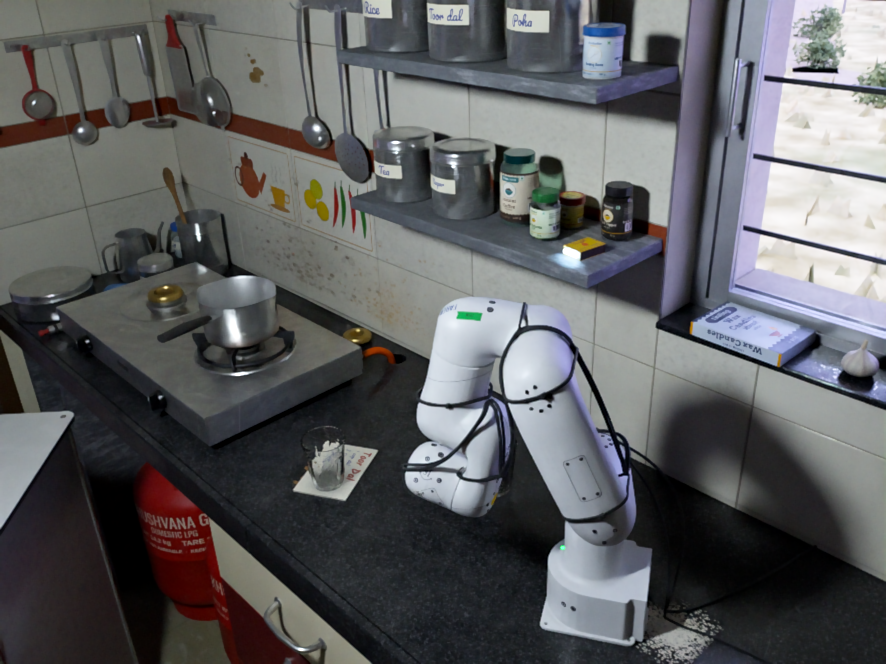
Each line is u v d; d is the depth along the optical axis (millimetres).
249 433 1613
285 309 1911
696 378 1330
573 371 906
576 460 915
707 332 1269
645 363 1397
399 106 1627
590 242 1241
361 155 1728
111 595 1818
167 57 2202
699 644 1121
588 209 1372
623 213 1247
